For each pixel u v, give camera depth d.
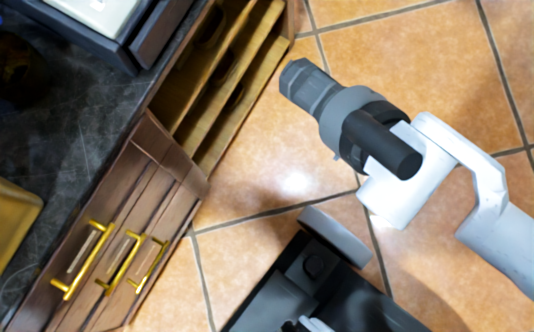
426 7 1.838
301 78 0.816
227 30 1.240
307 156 1.762
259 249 1.717
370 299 1.524
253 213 1.735
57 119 0.902
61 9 0.802
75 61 0.917
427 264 1.705
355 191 1.744
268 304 1.503
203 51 1.233
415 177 0.700
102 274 1.181
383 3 1.842
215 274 1.706
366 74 1.803
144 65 0.876
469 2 1.839
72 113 0.903
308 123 1.779
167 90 1.219
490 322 1.676
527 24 1.824
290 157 1.762
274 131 1.776
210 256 1.715
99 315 1.300
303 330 1.060
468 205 1.732
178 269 1.710
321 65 1.810
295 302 1.503
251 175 1.754
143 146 0.998
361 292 1.527
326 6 1.842
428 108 1.783
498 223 0.683
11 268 0.864
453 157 0.738
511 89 1.790
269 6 1.493
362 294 1.526
